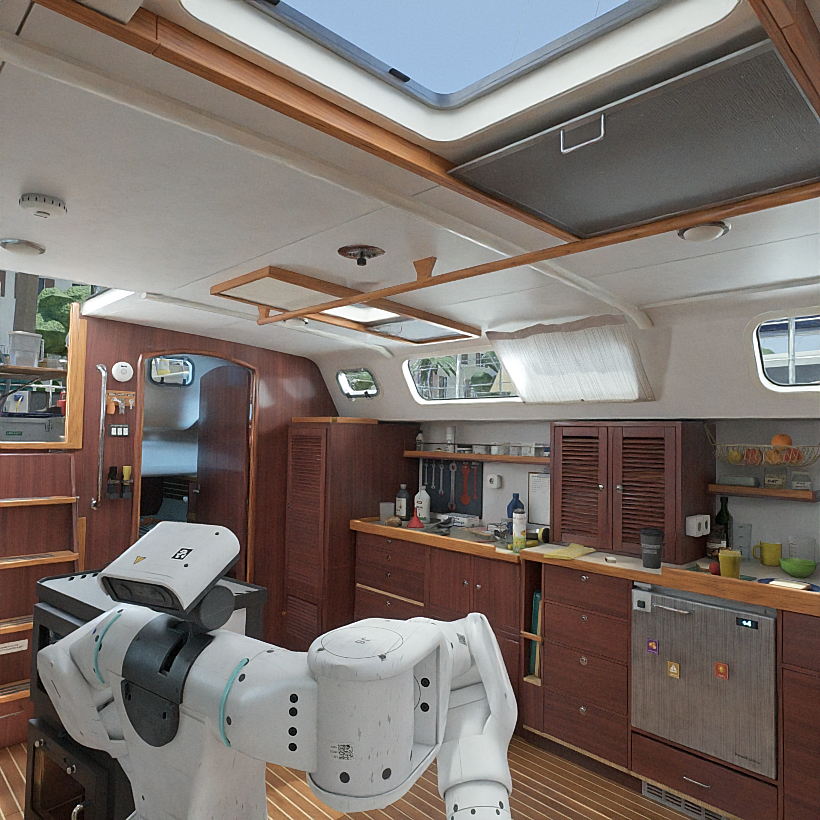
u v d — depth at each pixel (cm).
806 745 196.3
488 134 117.4
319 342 355.8
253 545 379.4
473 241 173.4
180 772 62.5
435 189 144.3
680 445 251.5
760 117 104.0
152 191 150.1
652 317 243.9
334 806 54.1
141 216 167.8
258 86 97.1
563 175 128.6
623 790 241.7
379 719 54.5
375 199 146.4
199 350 356.8
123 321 327.0
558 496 292.4
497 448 355.5
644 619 235.3
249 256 202.6
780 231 159.0
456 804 69.5
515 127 115.1
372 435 390.4
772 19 77.2
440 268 206.4
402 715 56.0
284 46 96.5
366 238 180.5
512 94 110.5
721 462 278.2
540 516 346.5
